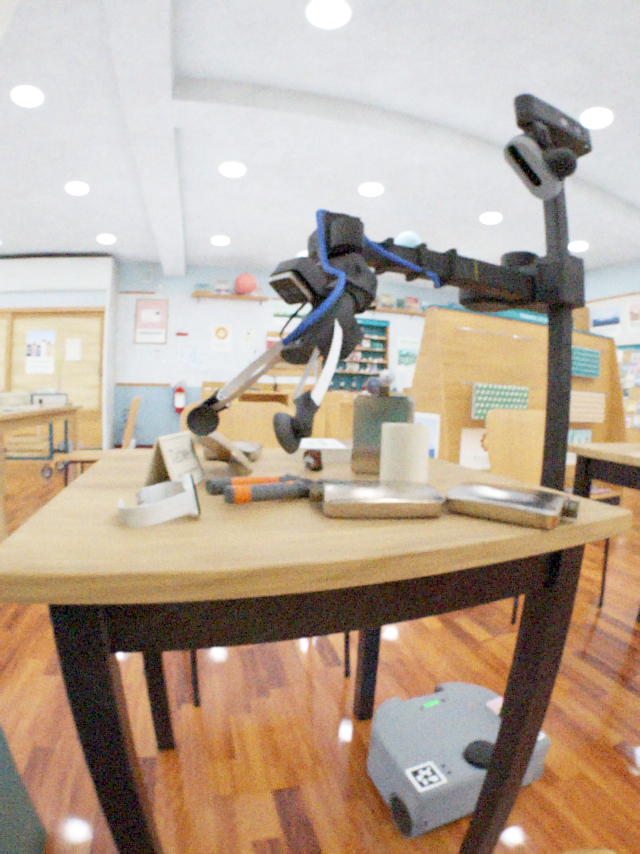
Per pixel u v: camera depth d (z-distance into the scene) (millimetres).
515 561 436
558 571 448
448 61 1874
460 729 774
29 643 1188
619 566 1972
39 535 312
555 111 576
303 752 884
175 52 1818
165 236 4410
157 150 2617
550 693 474
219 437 609
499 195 3516
